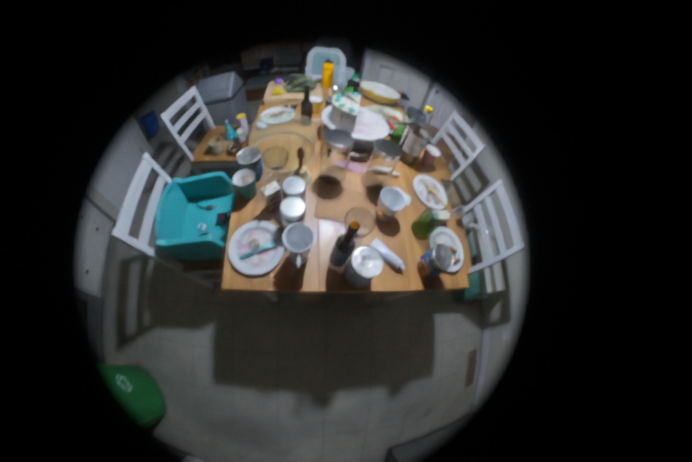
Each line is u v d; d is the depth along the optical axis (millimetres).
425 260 580
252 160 631
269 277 629
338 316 1326
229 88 1100
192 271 940
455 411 1047
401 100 1731
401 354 1243
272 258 640
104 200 1184
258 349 1261
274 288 619
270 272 633
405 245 663
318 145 797
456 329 1277
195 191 885
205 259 934
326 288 620
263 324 1309
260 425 1097
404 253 654
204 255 846
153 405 938
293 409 1141
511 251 598
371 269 524
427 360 1220
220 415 1106
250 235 667
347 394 1171
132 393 787
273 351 1259
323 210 693
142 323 1278
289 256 642
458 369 1175
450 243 668
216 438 1036
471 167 1318
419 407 1107
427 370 1196
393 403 1136
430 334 1276
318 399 1164
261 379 1202
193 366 1208
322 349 1264
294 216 570
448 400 1097
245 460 981
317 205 699
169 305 1330
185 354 1231
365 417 1113
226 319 1314
